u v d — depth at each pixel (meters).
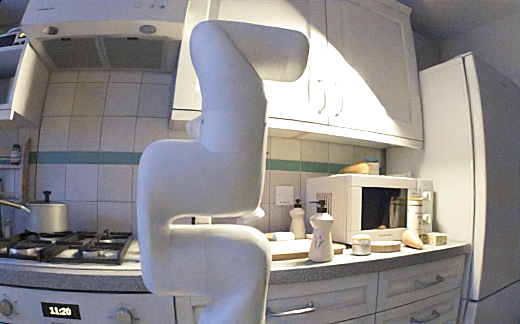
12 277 0.470
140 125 1.141
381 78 1.273
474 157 1.135
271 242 1.083
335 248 0.969
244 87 0.330
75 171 1.021
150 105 1.157
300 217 1.299
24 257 0.537
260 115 0.349
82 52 0.847
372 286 0.907
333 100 1.161
